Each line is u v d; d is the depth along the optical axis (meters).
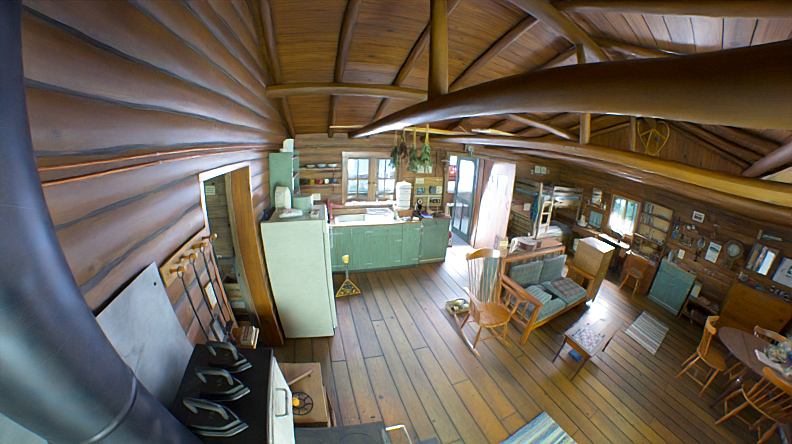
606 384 1.414
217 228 2.652
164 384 0.320
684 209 2.052
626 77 0.190
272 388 0.483
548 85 0.366
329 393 1.752
